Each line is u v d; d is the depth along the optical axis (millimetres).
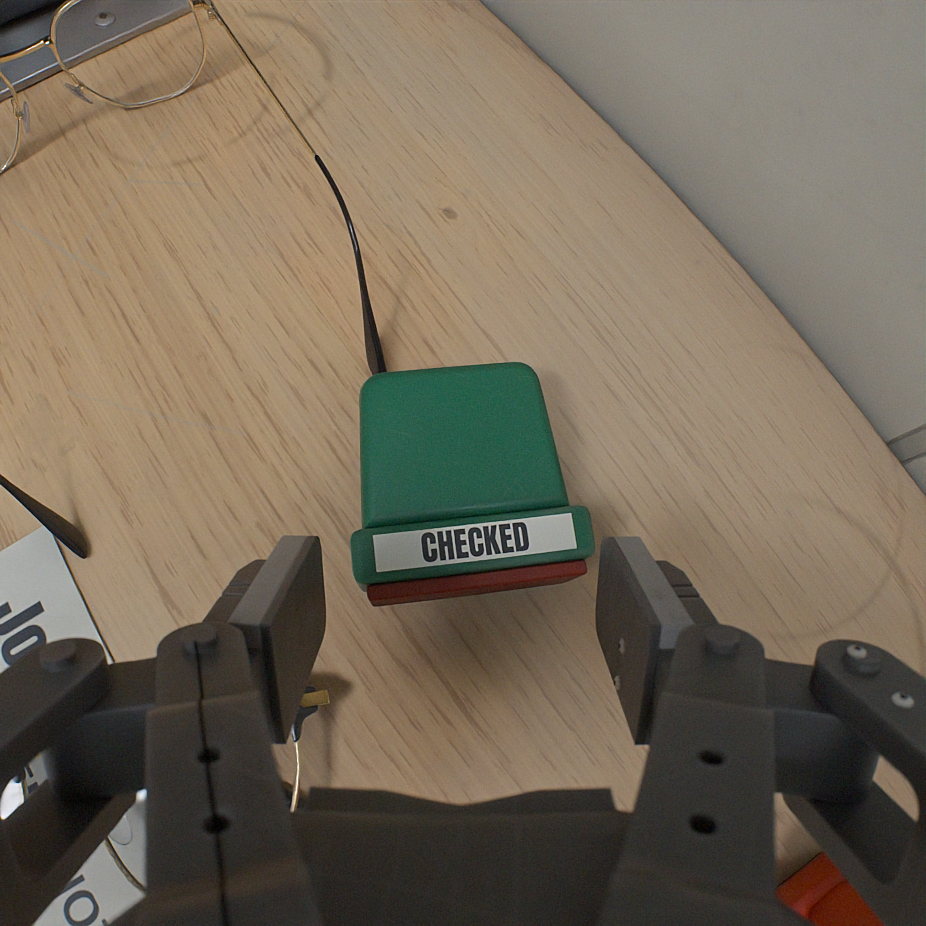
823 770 80
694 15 185
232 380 201
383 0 254
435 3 256
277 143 228
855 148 169
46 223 211
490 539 165
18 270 205
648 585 106
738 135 201
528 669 187
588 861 54
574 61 242
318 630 127
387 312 213
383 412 177
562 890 51
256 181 222
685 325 222
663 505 204
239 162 224
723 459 210
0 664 170
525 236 226
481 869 54
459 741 179
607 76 233
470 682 184
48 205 213
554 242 226
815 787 81
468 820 59
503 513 170
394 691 181
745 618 197
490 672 185
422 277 217
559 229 228
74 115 224
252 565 122
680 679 79
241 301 209
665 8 192
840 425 218
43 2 226
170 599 182
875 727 71
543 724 183
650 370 216
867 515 210
